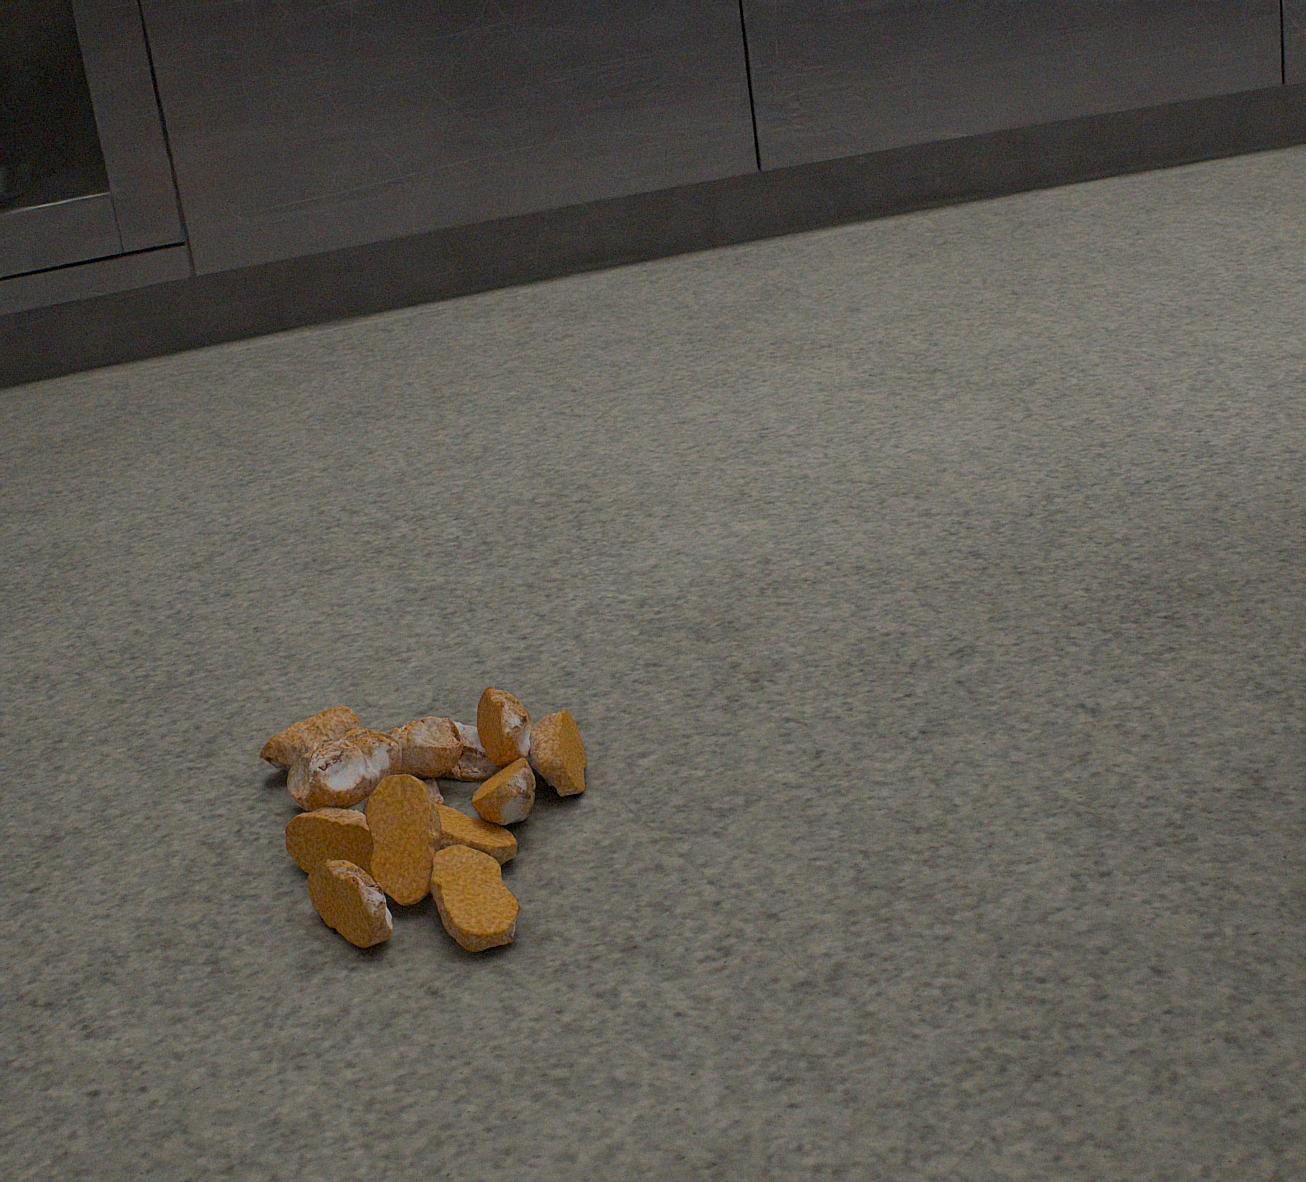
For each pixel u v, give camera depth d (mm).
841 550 1253
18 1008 874
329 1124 769
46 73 2344
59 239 1869
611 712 1079
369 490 1481
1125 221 1969
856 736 1017
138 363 1938
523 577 1279
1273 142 2217
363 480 1505
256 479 1542
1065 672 1054
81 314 1928
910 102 2054
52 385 1905
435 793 1003
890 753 995
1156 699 1012
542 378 1699
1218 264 1777
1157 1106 715
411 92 1913
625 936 870
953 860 893
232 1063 815
